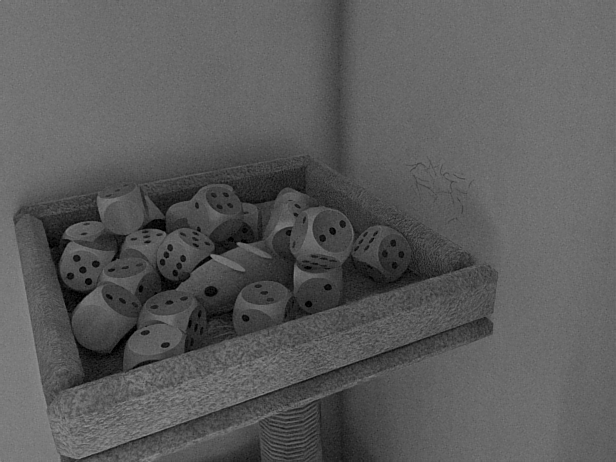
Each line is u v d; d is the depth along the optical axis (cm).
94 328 44.5
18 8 58.9
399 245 53.4
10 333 70.8
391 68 67.4
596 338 49.8
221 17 68.1
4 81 60.7
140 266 51.1
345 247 47.7
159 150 70.7
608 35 42.9
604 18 42.9
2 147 62.9
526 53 49.9
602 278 48.0
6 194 64.8
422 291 45.3
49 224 61.6
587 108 45.8
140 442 38.7
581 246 49.1
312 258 48.1
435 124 62.6
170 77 68.1
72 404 35.3
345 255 48.0
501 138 54.5
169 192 66.2
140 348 40.8
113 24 63.3
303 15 72.5
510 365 60.2
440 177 63.7
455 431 71.7
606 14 42.7
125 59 65.2
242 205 62.5
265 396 42.3
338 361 43.1
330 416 101.1
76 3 61.0
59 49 61.9
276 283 48.0
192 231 55.2
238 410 41.3
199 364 38.4
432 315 45.8
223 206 56.0
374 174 75.5
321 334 41.6
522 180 53.4
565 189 49.3
